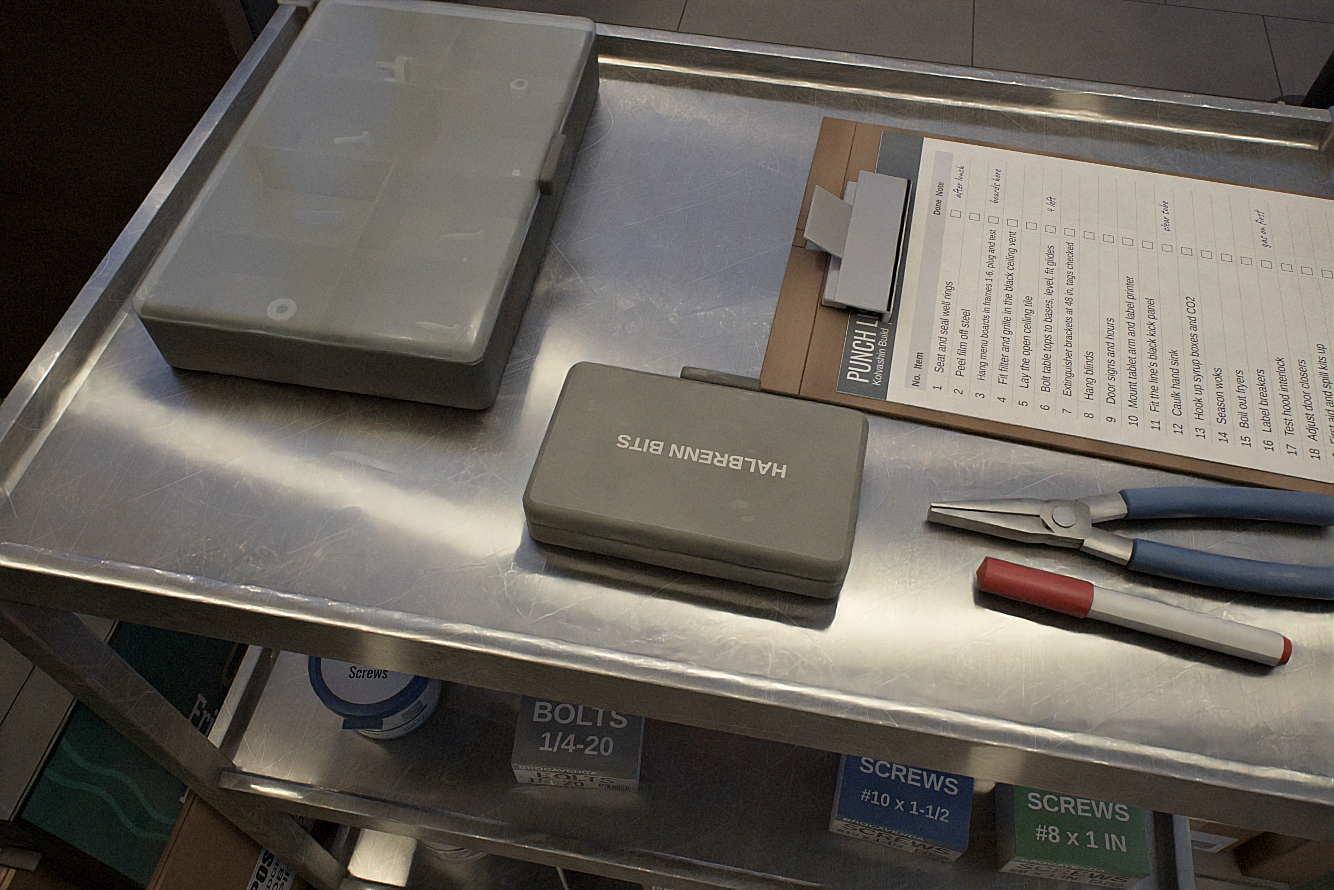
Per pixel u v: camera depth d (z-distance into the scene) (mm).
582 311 574
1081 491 510
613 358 555
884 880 731
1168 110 662
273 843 872
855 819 712
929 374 546
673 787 767
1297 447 521
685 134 661
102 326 559
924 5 2222
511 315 543
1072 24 2187
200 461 514
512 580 478
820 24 2178
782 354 554
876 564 485
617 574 481
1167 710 446
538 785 767
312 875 969
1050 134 665
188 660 864
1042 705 447
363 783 766
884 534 494
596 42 655
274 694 804
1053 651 461
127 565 461
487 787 765
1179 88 2066
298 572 480
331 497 503
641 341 562
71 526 492
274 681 811
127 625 767
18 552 464
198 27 954
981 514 488
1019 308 573
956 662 458
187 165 614
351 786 765
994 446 524
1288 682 454
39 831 705
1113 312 572
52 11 970
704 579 480
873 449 523
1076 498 507
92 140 1100
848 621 468
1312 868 1150
